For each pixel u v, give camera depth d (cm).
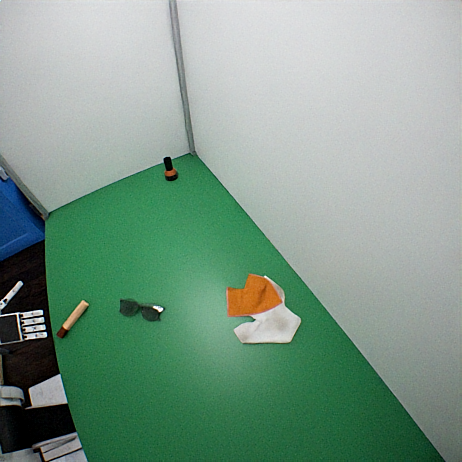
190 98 76.8
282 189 52.4
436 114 17.9
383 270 34.5
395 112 22.1
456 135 17.0
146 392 44.1
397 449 33.6
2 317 39.5
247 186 68.5
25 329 42.8
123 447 35.5
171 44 62.2
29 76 44.3
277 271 64.9
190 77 68.3
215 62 51.0
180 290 60.9
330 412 41.4
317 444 37.1
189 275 63.8
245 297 57.8
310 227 49.0
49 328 119.0
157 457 35.0
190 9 47.3
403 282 31.3
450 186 19.8
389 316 36.6
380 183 28.7
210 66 54.0
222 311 57.5
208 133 76.9
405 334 34.1
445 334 25.9
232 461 35.4
